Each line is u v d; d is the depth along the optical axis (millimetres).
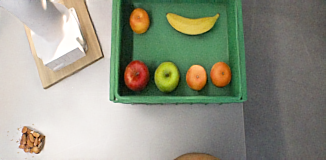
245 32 1677
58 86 736
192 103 678
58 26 629
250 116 1586
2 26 765
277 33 1678
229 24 737
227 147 712
